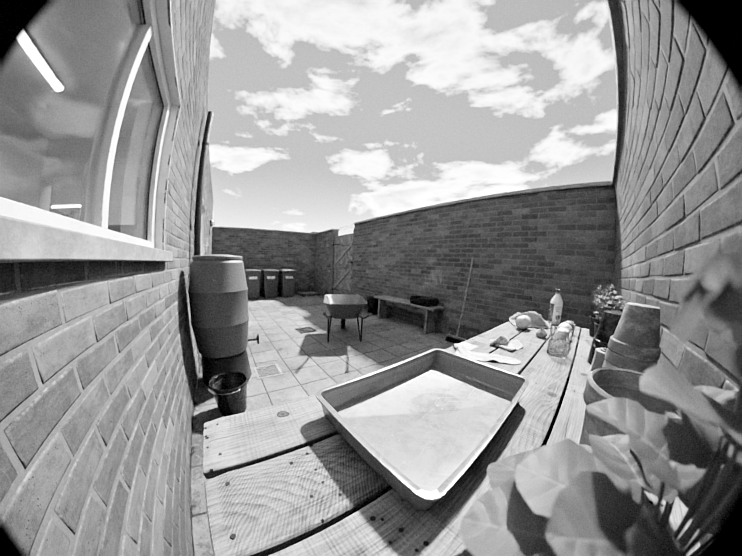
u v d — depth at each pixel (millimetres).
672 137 228
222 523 147
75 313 263
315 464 249
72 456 168
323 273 7166
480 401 387
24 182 742
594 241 1710
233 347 1623
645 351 233
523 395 397
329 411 301
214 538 129
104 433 279
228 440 267
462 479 220
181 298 1404
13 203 117
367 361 2402
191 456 895
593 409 75
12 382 95
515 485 82
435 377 495
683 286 259
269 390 1695
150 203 841
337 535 155
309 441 293
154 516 336
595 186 1605
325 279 7062
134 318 568
